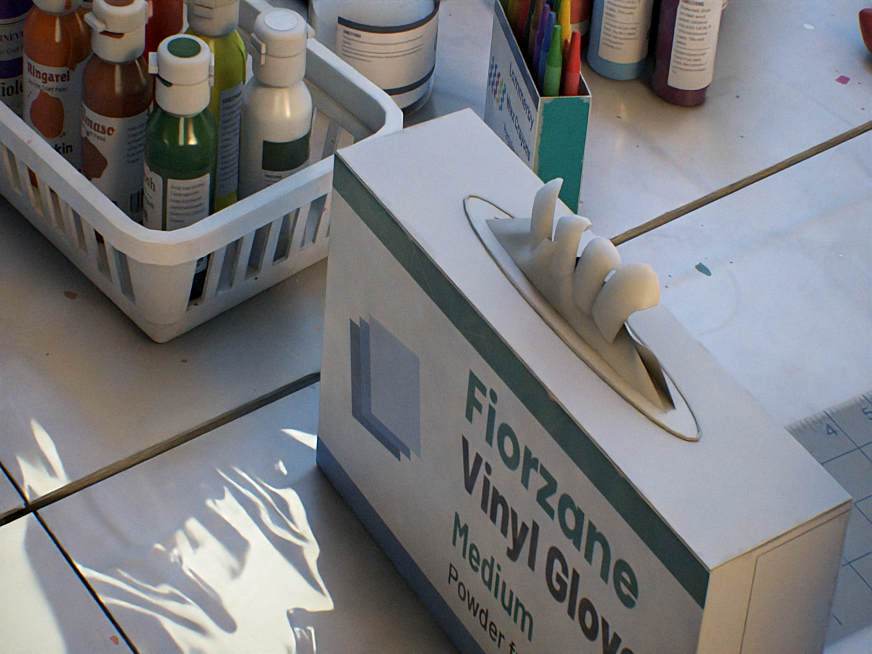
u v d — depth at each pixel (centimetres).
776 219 113.5
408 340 86.2
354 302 89.4
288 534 91.7
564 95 107.0
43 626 86.1
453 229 85.2
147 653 85.7
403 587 90.1
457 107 118.2
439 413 85.2
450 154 89.1
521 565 82.2
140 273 97.5
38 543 89.6
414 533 88.8
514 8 111.4
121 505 91.9
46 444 94.2
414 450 87.5
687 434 77.3
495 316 81.3
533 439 79.8
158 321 99.0
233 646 86.5
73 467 93.3
